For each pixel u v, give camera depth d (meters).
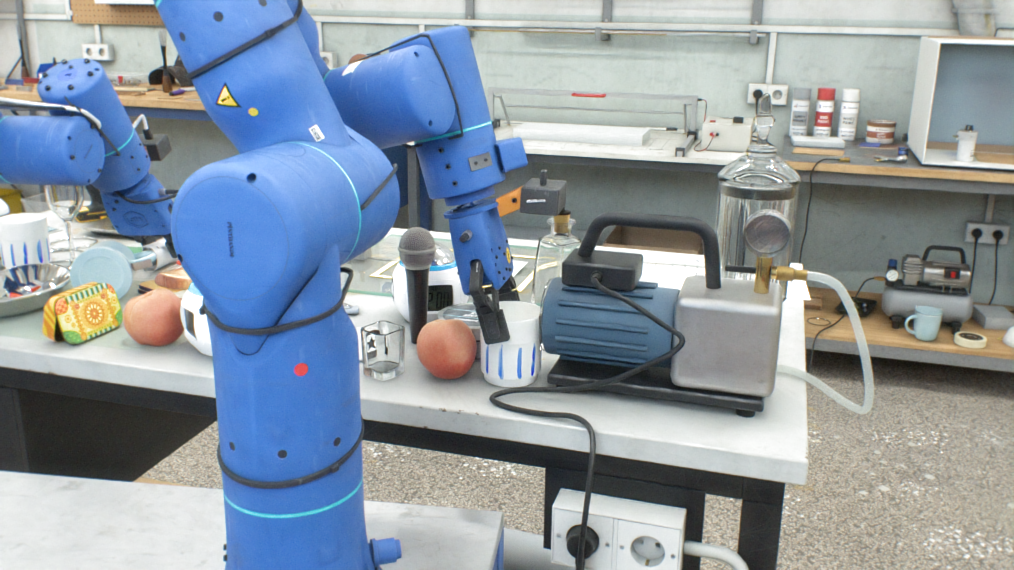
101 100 1.374
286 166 0.727
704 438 1.040
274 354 0.750
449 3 4.028
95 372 1.239
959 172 3.022
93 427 1.490
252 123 0.794
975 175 3.011
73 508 1.024
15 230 1.570
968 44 3.232
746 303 1.060
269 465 0.779
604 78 3.927
